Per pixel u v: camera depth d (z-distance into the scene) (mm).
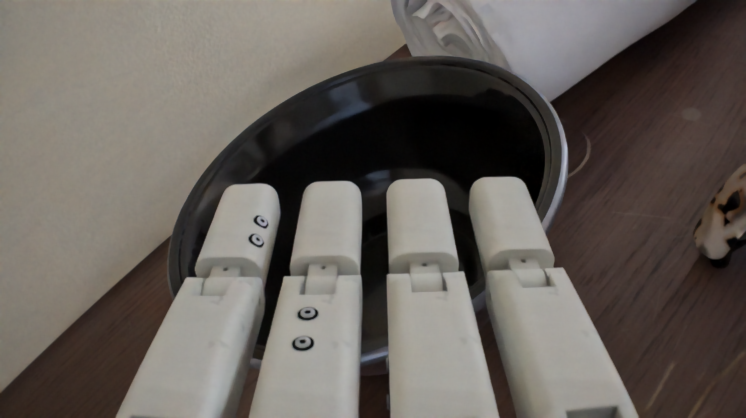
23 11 259
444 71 254
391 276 104
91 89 302
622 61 331
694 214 236
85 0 280
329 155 290
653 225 241
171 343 85
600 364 77
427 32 321
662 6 286
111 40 299
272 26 365
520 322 88
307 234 114
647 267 228
